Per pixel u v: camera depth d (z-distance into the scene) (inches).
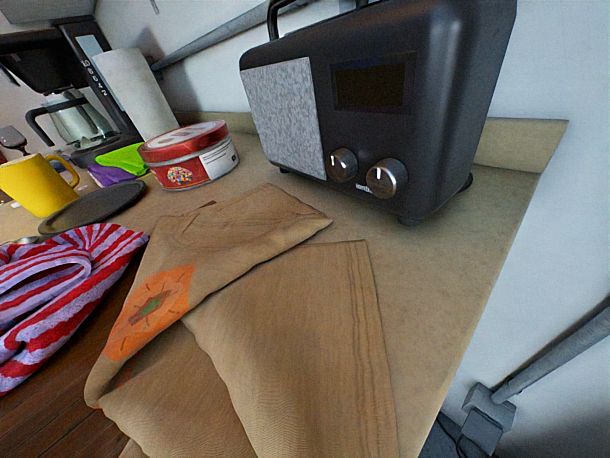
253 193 11.78
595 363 11.74
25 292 6.92
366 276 6.50
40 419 5.17
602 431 13.72
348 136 7.10
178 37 22.82
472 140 6.18
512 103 8.52
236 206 11.03
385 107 5.59
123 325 5.88
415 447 3.75
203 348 5.12
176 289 6.34
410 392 4.32
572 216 9.12
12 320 6.71
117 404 4.51
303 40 6.67
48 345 6.11
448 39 4.09
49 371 6.13
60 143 41.14
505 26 4.64
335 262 7.13
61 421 5.06
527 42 7.40
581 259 9.71
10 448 4.80
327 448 3.43
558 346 12.02
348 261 7.07
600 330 9.84
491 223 7.24
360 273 6.62
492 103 8.94
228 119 23.97
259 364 4.26
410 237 7.47
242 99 21.11
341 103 6.57
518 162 8.94
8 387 5.74
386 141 6.12
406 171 6.05
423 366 4.61
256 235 8.84
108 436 4.66
